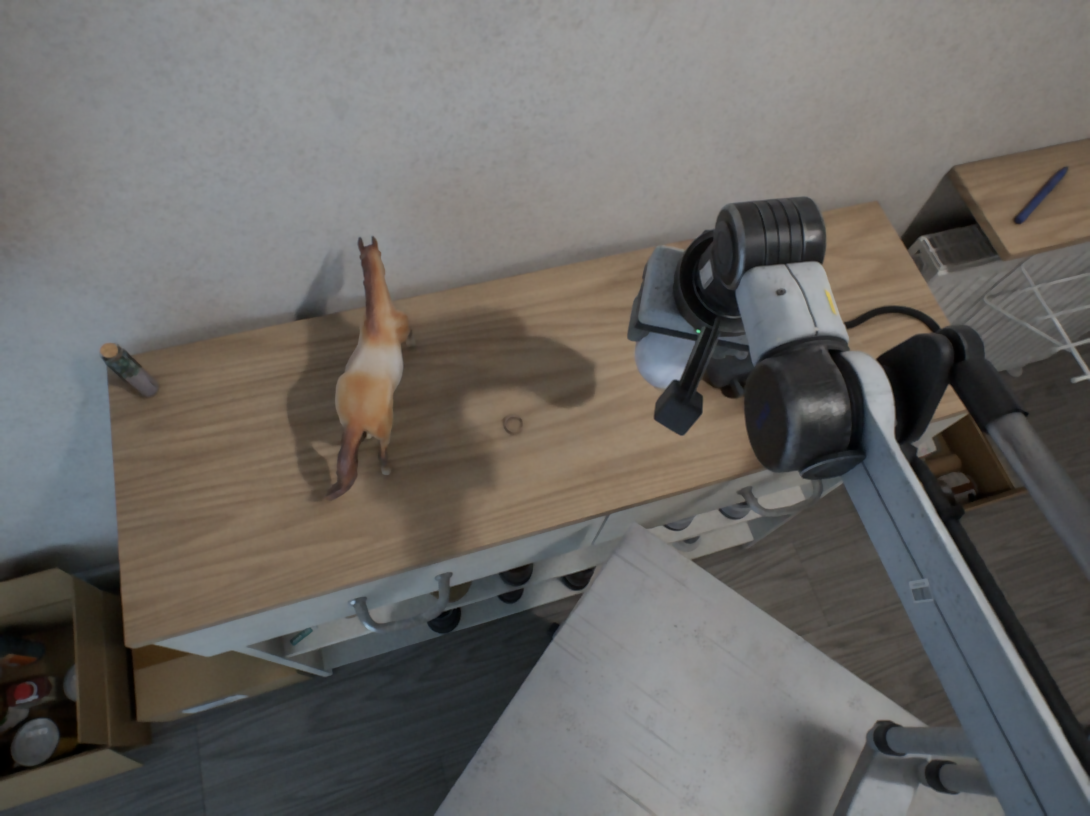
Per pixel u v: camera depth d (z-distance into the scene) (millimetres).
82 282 674
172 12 476
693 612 683
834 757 641
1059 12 745
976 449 1659
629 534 709
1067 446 1781
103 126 536
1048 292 1262
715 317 453
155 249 664
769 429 341
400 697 1418
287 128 587
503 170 708
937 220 1094
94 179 576
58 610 1321
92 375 808
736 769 630
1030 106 888
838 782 632
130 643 651
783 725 648
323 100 573
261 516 708
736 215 369
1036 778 241
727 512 1231
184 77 520
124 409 741
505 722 629
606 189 784
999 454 1755
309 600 719
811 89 737
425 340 804
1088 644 1580
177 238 660
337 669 1429
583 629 667
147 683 1265
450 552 709
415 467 742
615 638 667
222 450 732
